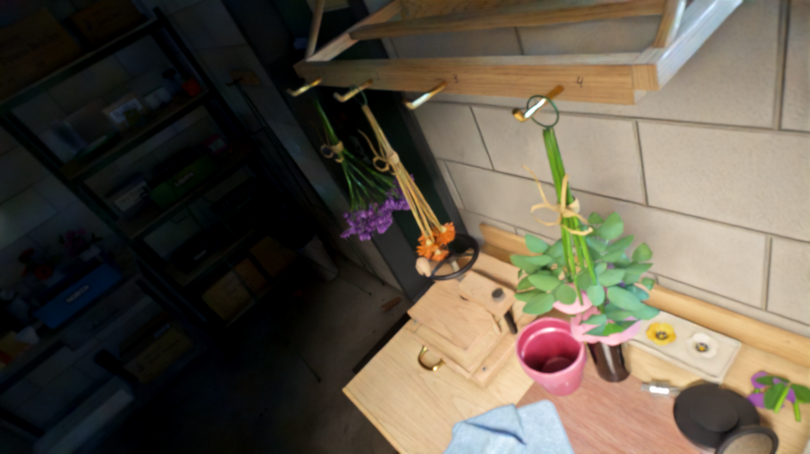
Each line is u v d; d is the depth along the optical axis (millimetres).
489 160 1165
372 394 1181
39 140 2516
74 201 2686
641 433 865
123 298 2459
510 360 1095
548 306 537
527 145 1018
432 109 1198
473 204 1382
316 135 2043
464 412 1042
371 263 2847
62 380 2876
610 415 911
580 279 551
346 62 740
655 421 871
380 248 2432
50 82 2147
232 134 3120
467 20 655
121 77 2679
